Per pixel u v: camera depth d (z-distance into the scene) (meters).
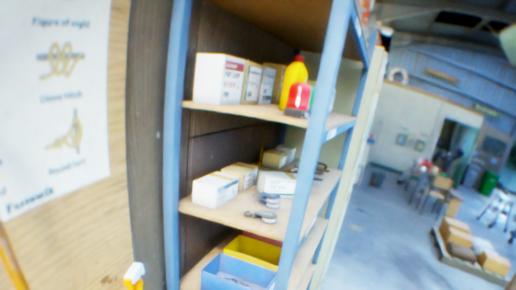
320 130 0.616
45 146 0.426
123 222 0.724
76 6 0.328
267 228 0.875
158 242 0.954
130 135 0.651
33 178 0.429
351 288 2.821
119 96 0.539
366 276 3.046
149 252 0.923
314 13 0.630
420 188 7.112
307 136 0.633
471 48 7.062
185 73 0.734
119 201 0.681
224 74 0.685
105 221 0.659
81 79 0.430
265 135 1.537
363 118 1.555
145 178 0.773
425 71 8.124
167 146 0.755
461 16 5.244
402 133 7.362
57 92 0.397
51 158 0.450
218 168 1.173
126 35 0.467
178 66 0.623
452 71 7.894
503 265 3.411
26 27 0.273
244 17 0.788
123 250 0.763
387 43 2.840
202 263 1.257
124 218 0.723
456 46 7.233
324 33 0.851
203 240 1.283
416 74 8.410
